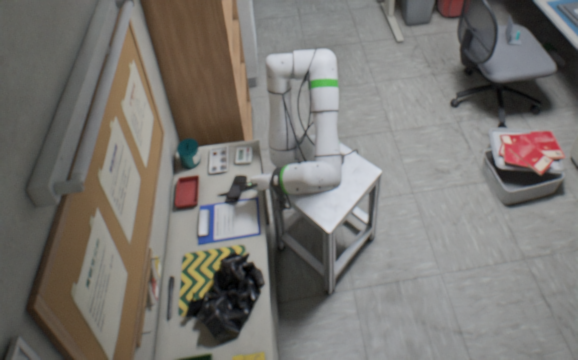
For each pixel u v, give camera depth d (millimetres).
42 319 843
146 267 1476
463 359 2113
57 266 922
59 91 1035
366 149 3026
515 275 2395
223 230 1837
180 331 1566
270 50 3811
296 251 2375
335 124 1902
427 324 2227
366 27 4023
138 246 1431
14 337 761
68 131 966
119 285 1236
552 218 2632
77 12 1179
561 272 2402
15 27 880
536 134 2879
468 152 2992
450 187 2798
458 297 2318
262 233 1828
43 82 967
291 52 3786
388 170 2899
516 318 2240
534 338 2173
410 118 3222
